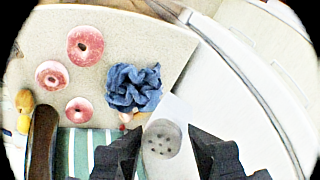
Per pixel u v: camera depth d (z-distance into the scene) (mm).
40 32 191
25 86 261
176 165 438
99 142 450
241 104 263
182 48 343
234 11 933
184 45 337
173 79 414
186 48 345
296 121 157
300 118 150
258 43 782
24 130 292
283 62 625
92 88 356
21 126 283
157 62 354
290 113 169
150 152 149
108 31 260
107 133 485
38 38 198
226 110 297
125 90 364
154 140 143
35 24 171
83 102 359
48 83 270
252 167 222
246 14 832
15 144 308
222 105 308
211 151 102
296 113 158
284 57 614
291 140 162
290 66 582
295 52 534
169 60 361
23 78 242
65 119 405
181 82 450
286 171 156
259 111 226
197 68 388
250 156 231
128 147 119
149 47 319
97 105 406
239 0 861
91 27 231
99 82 350
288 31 547
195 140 141
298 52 513
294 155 157
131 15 251
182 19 463
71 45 233
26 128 299
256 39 792
